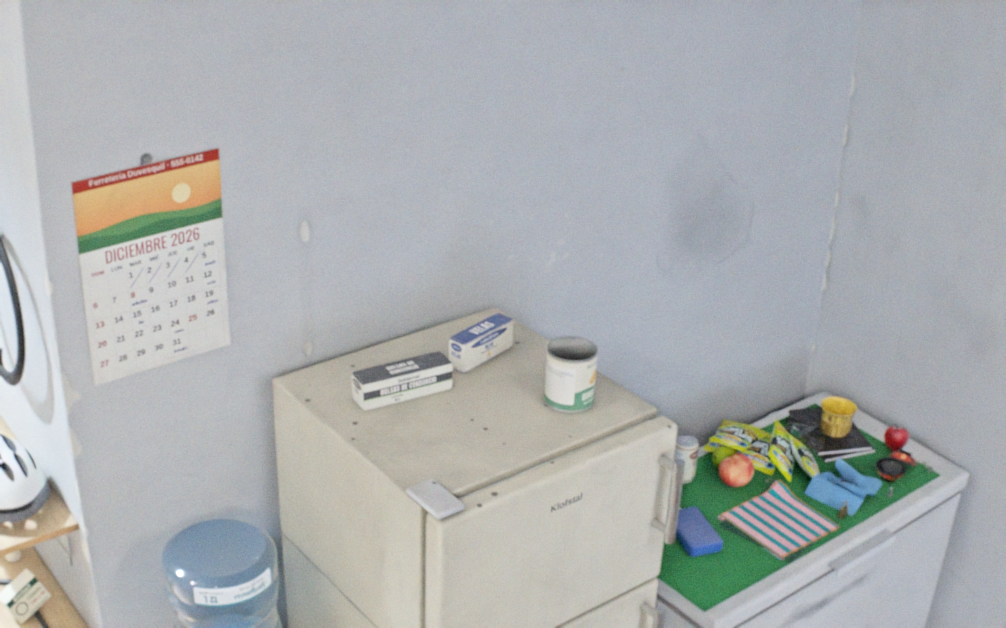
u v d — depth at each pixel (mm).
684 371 3628
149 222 2427
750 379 3845
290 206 2618
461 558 2344
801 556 3194
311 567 2788
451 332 2890
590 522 2536
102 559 2665
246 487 2831
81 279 2385
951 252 3469
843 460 3580
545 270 3135
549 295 3177
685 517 3276
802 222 3703
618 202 3198
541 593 2531
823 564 3188
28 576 2808
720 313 3627
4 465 2604
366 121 2649
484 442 2505
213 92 2408
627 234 3263
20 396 2759
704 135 3297
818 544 3238
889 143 3545
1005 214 3291
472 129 2827
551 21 2842
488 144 2872
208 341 2616
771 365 3885
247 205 2554
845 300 3832
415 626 2462
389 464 2430
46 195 2279
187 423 2668
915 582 3607
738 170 3434
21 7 2110
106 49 2240
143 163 2370
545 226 3077
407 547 2400
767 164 3500
